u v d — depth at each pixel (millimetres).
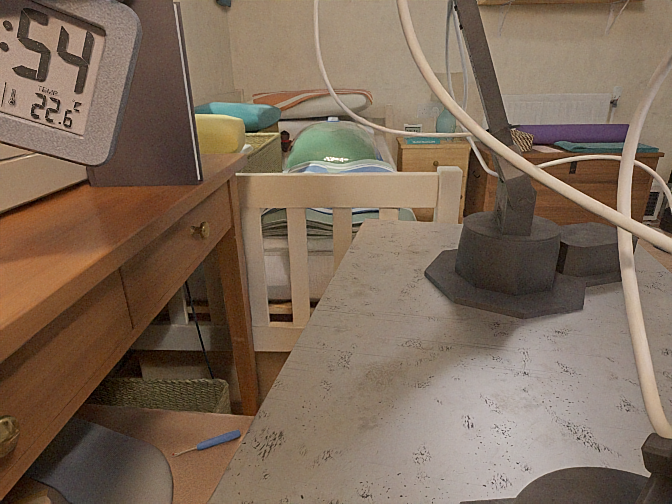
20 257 363
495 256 546
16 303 289
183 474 505
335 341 478
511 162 206
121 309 440
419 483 312
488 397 393
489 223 589
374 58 2623
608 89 2635
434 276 606
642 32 2513
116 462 510
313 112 2225
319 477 317
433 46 2585
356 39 2587
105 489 476
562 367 431
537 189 2348
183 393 1001
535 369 429
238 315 903
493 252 546
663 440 157
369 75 2660
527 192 517
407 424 364
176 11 533
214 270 975
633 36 2522
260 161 1240
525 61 2595
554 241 542
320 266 990
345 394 399
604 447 339
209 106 1669
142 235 433
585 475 221
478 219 606
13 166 472
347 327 504
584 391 399
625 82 2617
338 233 929
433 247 731
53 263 350
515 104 2611
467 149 2449
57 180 541
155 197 537
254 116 1629
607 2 2446
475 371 427
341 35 2582
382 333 491
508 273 545
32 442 320
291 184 887
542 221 594
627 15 2483
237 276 866
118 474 494
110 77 265
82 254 367
